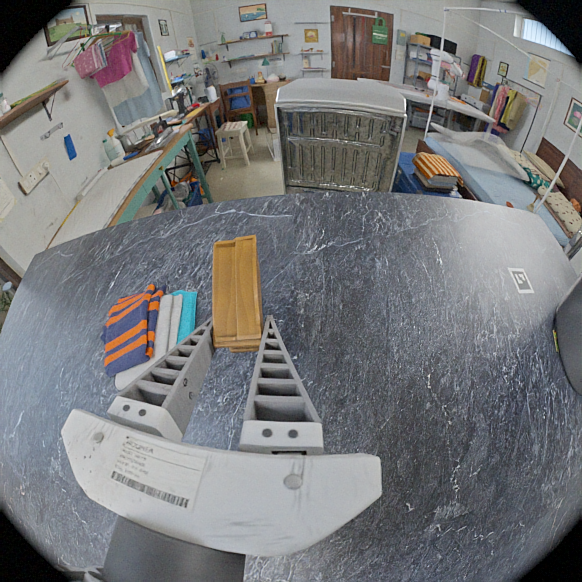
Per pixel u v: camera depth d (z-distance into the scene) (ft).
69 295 1.253
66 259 1.496
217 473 0.201
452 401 0.799
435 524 0.501
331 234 1.346
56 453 0.633
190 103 7.256
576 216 3.266
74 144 2.522
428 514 0.539
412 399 0.833
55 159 2.167
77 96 2.040
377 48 6.718
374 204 1.491
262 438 0.270
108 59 1.885
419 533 0.492
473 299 1.055
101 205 2.514
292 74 8.402
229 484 0.191
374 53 7.009
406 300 1.085
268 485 0.194
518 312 0.977
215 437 0.799
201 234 1.426
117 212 2.402
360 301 1.100
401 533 0.511
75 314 1.155
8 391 0.771
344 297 1.117
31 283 1.405
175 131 3.889
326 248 1.289
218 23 5.379
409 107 8.549
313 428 0.286
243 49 6.940
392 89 3.403
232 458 0.222
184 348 0.447
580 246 1.766
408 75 7.780
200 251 1.343
